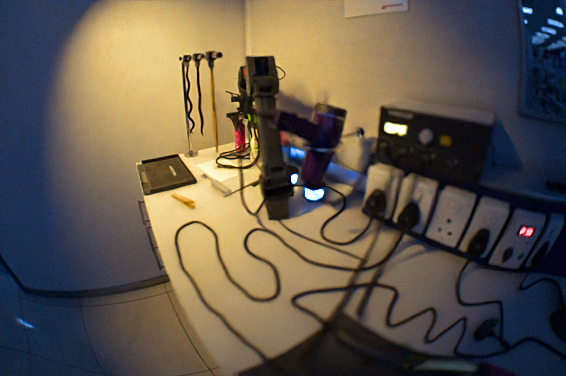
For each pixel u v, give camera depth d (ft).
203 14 3.485
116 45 2.855
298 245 1.511
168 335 2.344
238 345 0.729
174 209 1.972
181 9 3.284
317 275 1.209
